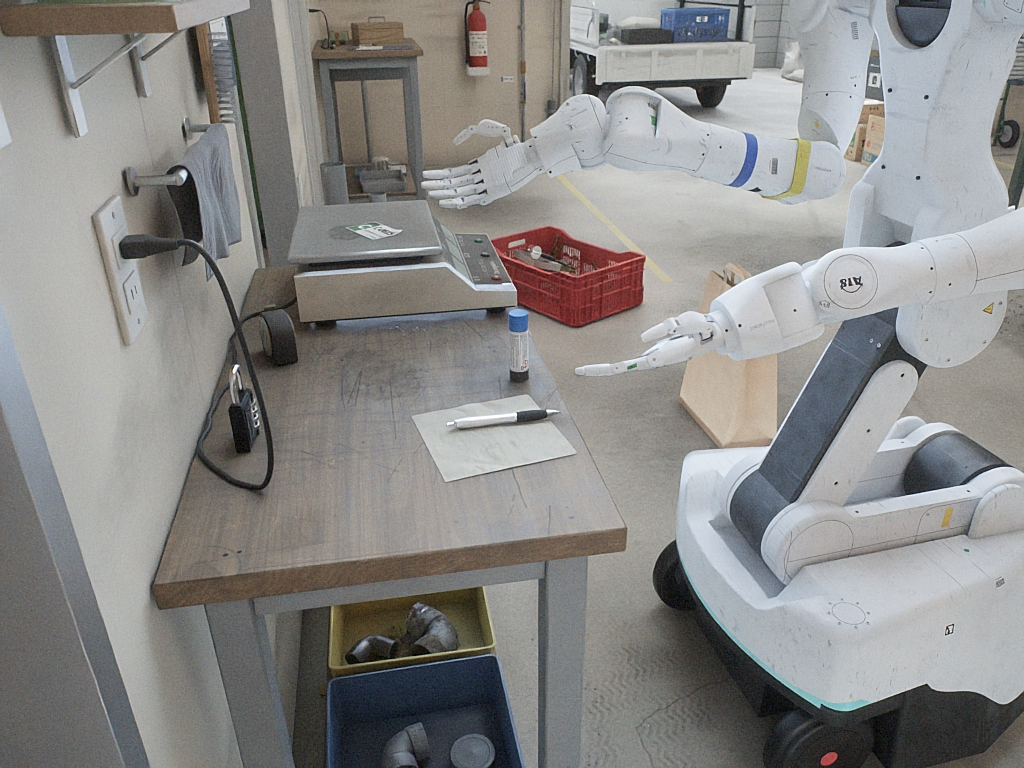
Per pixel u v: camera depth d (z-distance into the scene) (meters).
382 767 1.154
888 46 1.120
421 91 5.611
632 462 2.287
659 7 8.913
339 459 0.912
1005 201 1.105
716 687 1.567
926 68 1.063
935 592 1.246
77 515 0.589
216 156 0.939
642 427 2.461
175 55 1.040
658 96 1.185
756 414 2.334
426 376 1.097
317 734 1.481
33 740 0.588
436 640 1.339
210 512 0.825
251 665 0.825
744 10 7.381
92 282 0.664
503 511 0.820
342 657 1.393
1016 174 3.461
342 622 1.455
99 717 0.589
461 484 0.864
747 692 1.457
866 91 8.588
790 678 1.267
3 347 0.482
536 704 1.536
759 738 1.461
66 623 0.548
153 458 0.785
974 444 1.464
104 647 0.595
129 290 0.730
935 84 1.054
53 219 0.595
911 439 1.517
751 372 2.296
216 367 1.112
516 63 5.639
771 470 1.376
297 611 1.685
